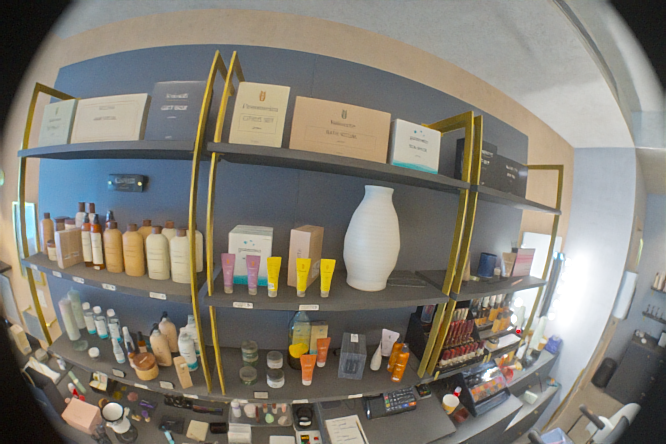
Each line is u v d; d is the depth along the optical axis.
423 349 0.873
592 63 0.437
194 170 0.473
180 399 0.749
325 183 0.825
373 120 0.638
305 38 0.726
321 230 0.749
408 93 0.848
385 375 0.789
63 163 0.507
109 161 0.590
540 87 0.804
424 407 0.881
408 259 0.966
